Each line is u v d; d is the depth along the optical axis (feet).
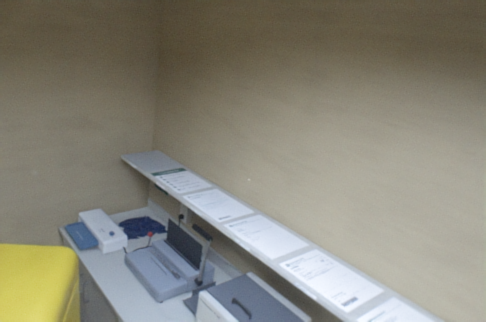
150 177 6.827
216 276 6.612
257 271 6.136
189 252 6.374
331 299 4.059
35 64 6.476
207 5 6.289
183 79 7.119
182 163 7.518
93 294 6.711
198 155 7.044
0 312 3.714
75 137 7.348
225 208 5.862
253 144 5.837
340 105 4.553
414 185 3.977
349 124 4.490
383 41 4.046
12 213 7.198
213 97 6.473
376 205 4.346
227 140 6.321
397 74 3.972
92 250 7.044
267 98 5.483
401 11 3.861
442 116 3.681
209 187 6.571
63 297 4.188
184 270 6.174
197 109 6.886
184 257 6.530
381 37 4.057
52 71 6.671
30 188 7.217
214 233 6.953
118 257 6.905
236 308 5.003
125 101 7.662
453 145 3.637
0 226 7.160
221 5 6.015
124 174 8.281
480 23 3.344
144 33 7.364
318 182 4.953
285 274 4.442
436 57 3.658
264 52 5.417
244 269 6.394
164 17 7.365
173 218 7.969
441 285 3.887
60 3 6.349
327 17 4.543
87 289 6.957
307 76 4.880
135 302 5.858
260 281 5.570
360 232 4.554
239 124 6.034
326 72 4.649
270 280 5.918
